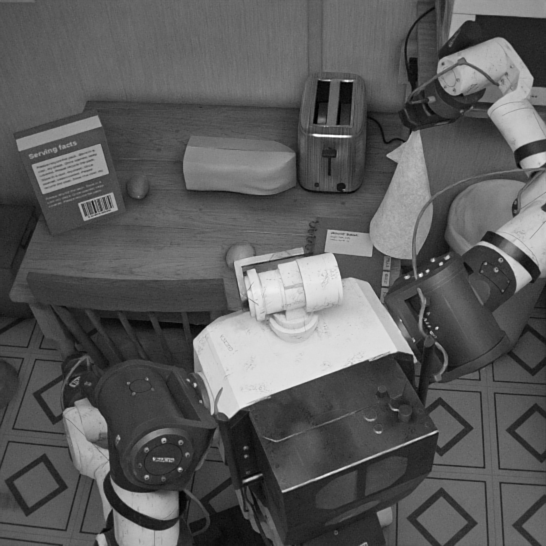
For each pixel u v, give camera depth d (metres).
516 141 1.210
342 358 0.967
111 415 0.938
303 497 0.879
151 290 1.592
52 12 1.977
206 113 2.142
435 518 2.171
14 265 2.421
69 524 2.183
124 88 2.161
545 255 1.100
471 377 2.454
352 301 1.028
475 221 2.318
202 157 1.875
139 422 0.896
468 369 1.031
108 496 1.001
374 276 1.749
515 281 1.070
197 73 2.097
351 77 1.925
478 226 2.341
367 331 0.993
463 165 2.271
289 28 1.955
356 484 0.910
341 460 0.876
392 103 2.115
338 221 1.854
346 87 1.933
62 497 2.234
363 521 1.174
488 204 2.299
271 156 1.867
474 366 1.028
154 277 1.786
